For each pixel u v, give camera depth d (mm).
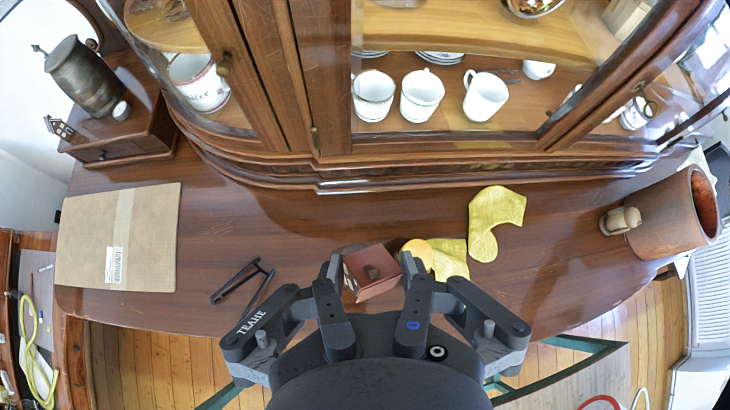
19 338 551
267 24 192
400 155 408
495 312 111
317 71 235
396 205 492
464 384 59
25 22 309
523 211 489
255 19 185
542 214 492
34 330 563
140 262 438
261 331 110
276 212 483
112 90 410
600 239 475
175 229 462
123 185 492
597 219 490
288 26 184
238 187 497
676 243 349
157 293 426
